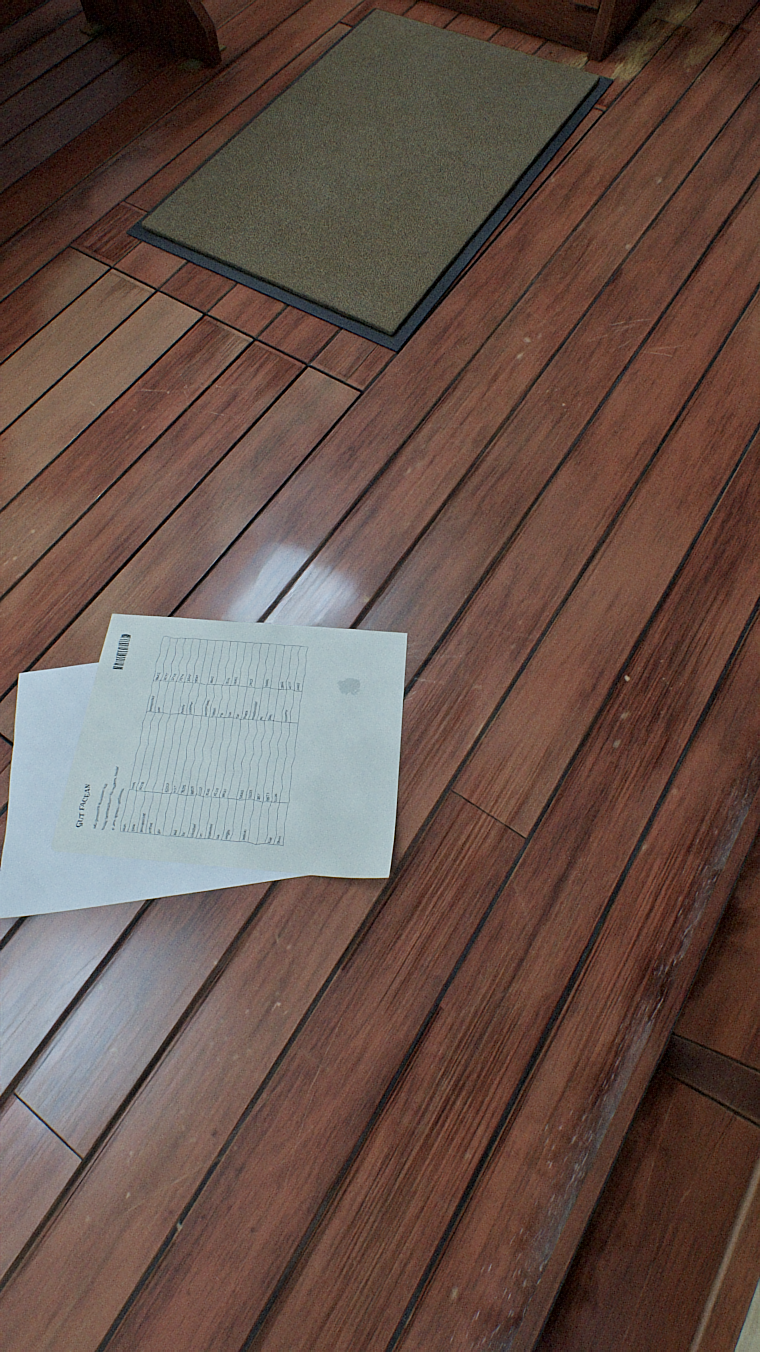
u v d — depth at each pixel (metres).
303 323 0.696
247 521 0.600
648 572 0.567
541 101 0.820
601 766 0.502
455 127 0.804
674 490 0.599
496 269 0.720
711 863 0.472
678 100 0.834
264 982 0.450
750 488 0.598
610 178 0.775
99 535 0.598
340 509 0.601
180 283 0.725
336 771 0.503
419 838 0.486
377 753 0.509
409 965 0.452
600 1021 0.435
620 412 0.636
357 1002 0.444
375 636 0.548
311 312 0.698
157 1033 0.440
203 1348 0.377
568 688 0.527
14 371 0.681
